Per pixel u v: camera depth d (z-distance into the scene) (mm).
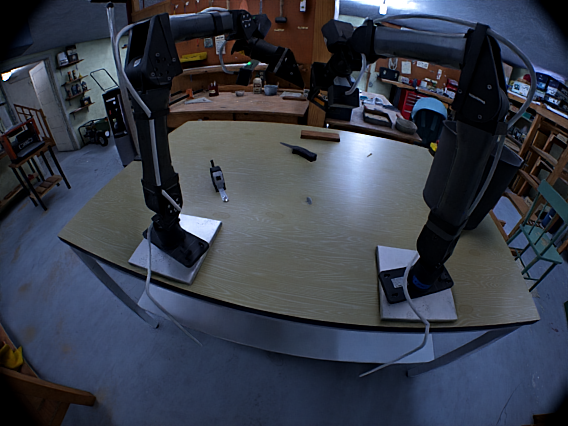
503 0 687
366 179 736
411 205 642
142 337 980
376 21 263
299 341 866
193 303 966
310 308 397
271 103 1446
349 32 341
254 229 544
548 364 672
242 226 550
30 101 2806
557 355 688
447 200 292
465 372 831
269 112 1293
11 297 861
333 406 802
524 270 1048
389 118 1349
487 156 226
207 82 1880
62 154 2992
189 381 850
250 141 928
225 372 915
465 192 259
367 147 942
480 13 1107
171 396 771
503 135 210
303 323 429
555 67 1182
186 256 442
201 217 568
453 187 275
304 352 828
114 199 615
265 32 441
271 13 1335
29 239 1349
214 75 1821
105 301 1094
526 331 913
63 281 1120
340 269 465
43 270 1140
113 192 645
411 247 514
